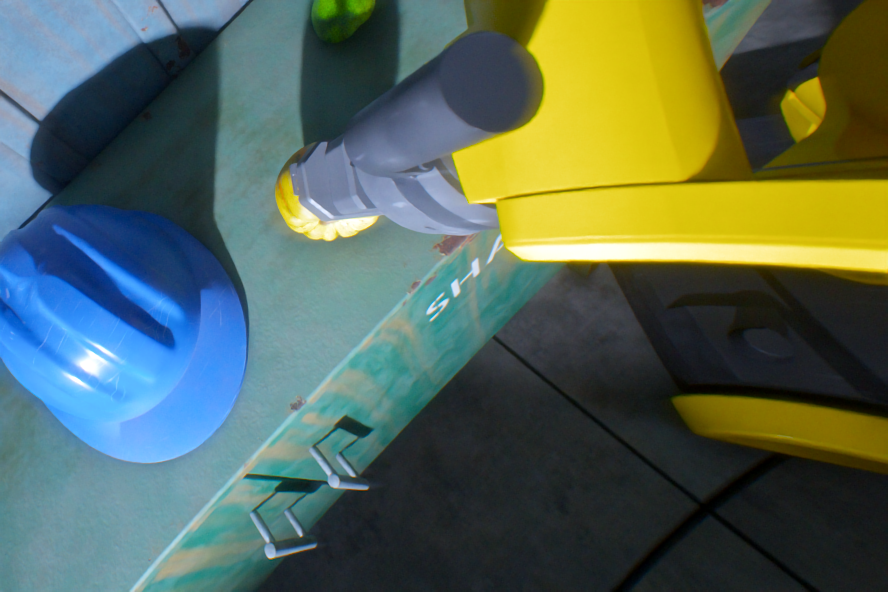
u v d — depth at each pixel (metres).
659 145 0.184
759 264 1.093
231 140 0.653
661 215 0.181
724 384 1.050
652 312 1.109
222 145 0.655
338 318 0.512
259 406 0.506
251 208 0.600
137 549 0.497
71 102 0.677
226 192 0.623
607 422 1.202
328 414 0.594
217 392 0.516
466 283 0.627
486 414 1.278
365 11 0.612
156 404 0.524
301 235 0.562
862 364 1.030
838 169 0.213
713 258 0.181
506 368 1.301
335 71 0.636
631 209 0.183
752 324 1.037
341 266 0.531
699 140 0.185
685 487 1.141
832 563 1.088
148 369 0.486
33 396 0.609
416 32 0.615
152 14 0.666
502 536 1.189
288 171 0.504
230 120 0.667
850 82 0.233
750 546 1.106
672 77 0.188
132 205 0.671
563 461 1.200
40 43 0.611
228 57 0.715
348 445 0.737
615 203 0.185
